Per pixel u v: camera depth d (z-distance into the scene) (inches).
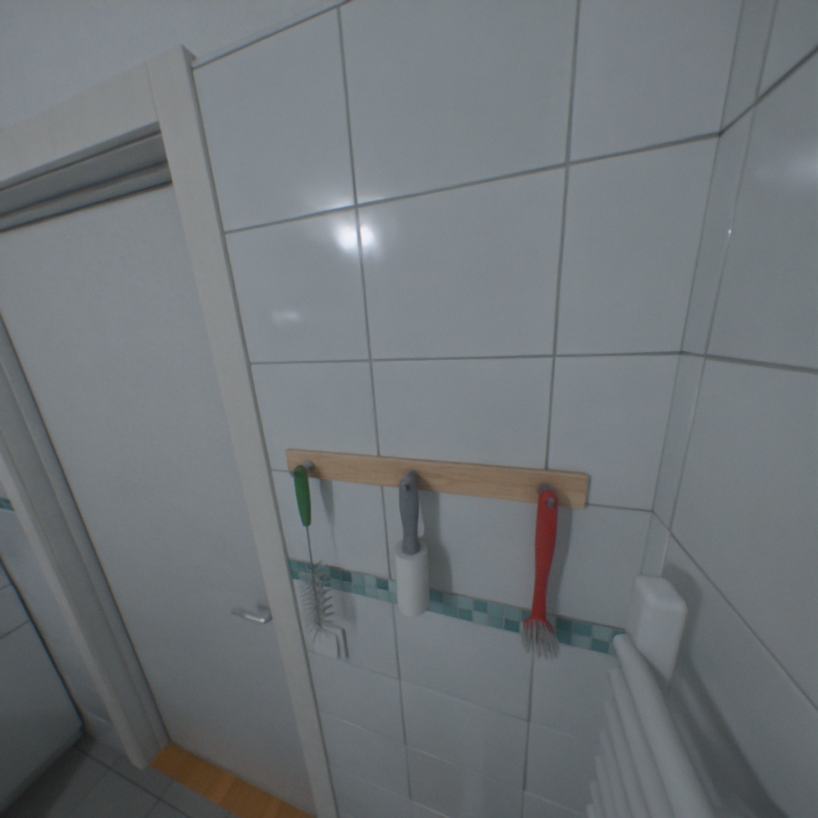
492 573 17.93
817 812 6.82
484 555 17.76
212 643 36.88
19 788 44.24
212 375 25.02
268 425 20.12
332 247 15.56
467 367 15.10
